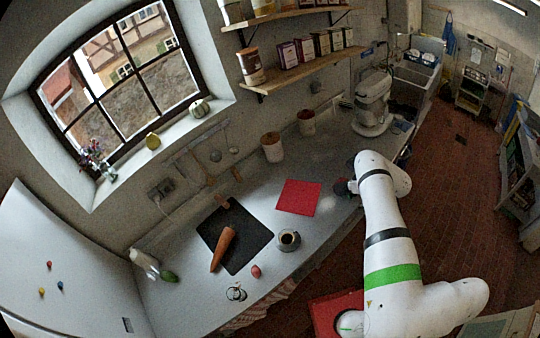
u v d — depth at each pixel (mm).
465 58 1840
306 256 737
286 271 709
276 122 1191
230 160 1099
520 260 547
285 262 738
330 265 1410
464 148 1766
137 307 611
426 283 1024
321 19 959
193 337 534
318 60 902
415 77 1689
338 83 1402
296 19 865
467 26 1391
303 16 876
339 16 1027
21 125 233
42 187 371
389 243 299
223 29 648
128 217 792
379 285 254
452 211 1338
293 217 880
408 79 1787
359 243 1474
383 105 1044
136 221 838
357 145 1103
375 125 1127
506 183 1028
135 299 648
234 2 505
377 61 1642
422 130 2186
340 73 1357
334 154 1094
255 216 926
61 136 504
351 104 1339
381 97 1073
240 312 611
